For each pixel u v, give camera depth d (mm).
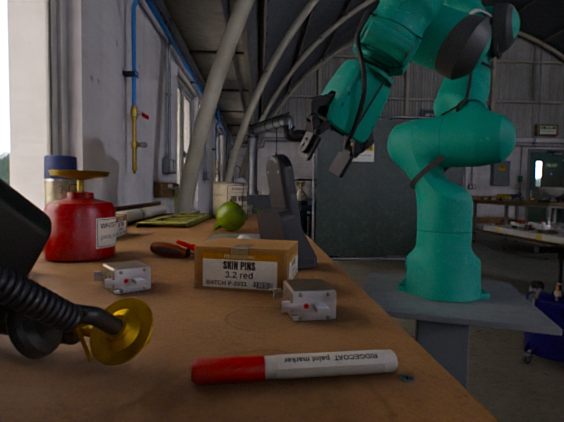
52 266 612
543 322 661
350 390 243
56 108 1238
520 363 2250
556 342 2155
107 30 1500
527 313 709
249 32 3014
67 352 294
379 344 317
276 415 215
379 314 394
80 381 251
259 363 248
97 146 1418
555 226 2594
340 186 4383
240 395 236
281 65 6255
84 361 279
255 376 246
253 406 224
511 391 1931
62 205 638
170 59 2411
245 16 2016
